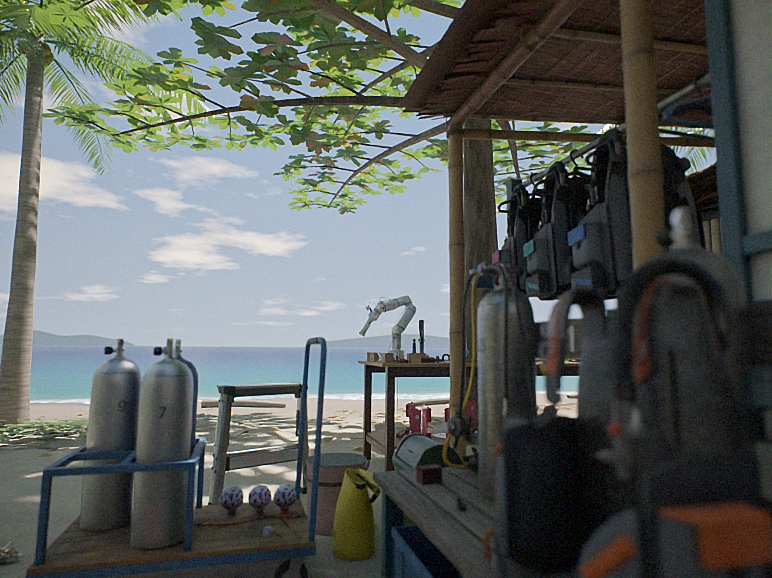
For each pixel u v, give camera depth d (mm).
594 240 1817
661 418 746
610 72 2497
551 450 1045
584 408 1048
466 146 5549
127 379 2003
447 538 1208
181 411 1832
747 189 1215
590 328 1036
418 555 1761
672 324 838
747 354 880
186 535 1735
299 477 2340
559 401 972
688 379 805
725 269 891
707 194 3525
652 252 1354
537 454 1034
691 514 635
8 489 3137
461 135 2729
